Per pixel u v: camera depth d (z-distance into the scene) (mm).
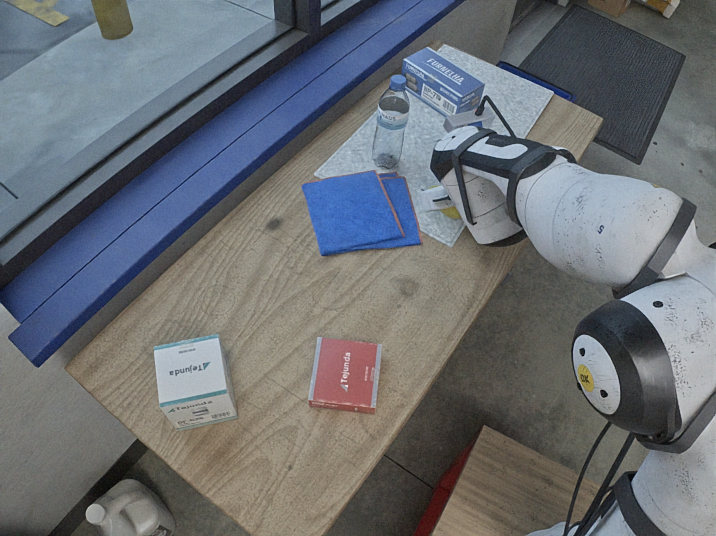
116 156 987
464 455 1084
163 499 1387
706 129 2391
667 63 2671
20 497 1049
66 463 1145
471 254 1020
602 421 1571
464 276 991
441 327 930
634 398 382
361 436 819
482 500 935
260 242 1009
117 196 985
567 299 1808
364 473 788
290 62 1233
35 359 804
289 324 919
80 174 948
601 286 1845
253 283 959
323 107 1165
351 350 862
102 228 943
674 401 378
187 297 936
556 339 1721
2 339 810
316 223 1027
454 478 1224
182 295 938
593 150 2234
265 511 749
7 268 851
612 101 2430
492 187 729
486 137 689
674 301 397
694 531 422
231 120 1113
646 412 383
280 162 1277
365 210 1052
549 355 1688
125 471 1406
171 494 1396
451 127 889
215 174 1026
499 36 2186
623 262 443
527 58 2578
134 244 927
